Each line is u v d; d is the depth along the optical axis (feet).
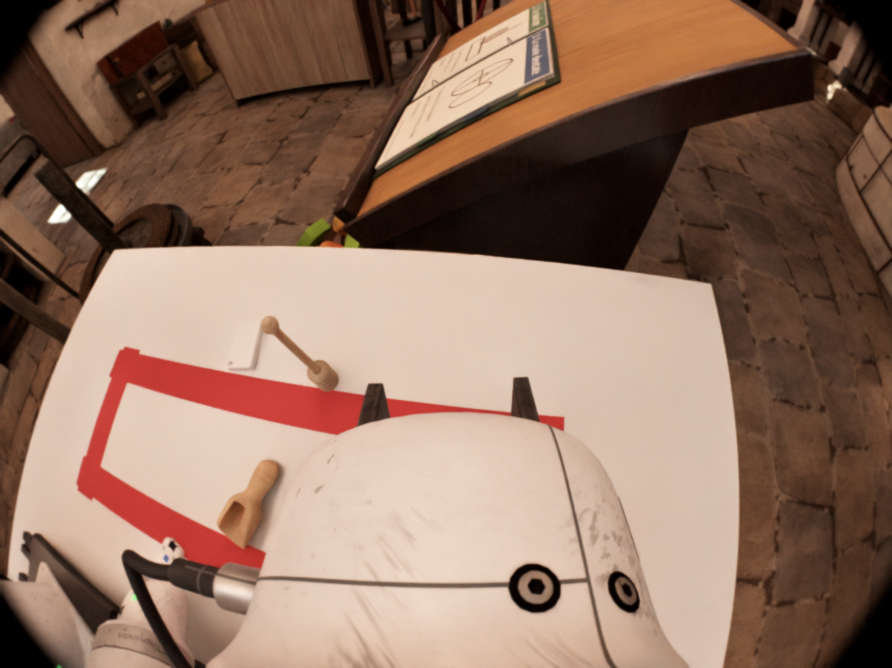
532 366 0.990
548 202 1.373
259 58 5.982
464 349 1.031
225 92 7.976
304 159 5.568
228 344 1.107
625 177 1.172
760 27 0.624
